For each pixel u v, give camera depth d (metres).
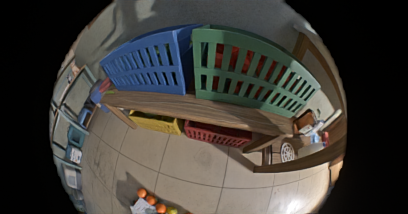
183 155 0.655
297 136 0.513
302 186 0.379
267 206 0.405
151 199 0.436
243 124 0.263
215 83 0.256
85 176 0.412
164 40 0.137
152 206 0.423
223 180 0.565
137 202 0.398
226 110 0.286
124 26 0.218
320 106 0.332
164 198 0.500
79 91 0.545
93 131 0.742
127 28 0.246
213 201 0.494
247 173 0.574
